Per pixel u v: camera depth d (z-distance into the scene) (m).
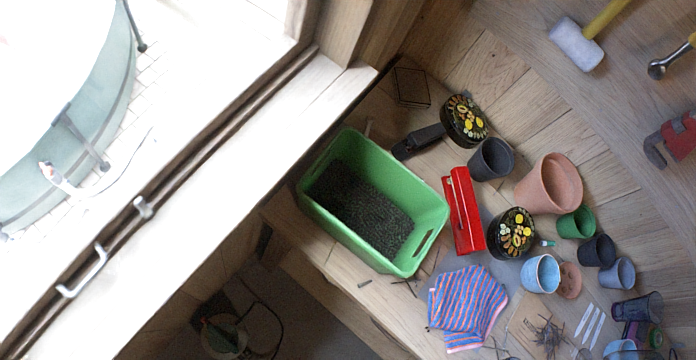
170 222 0.543
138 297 0.519
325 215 0.692
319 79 0.597
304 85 0.594
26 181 1.416
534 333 0.755
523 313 0.767
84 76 1.338
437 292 0.761
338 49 0.572
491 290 0.768
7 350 0.487
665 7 0.331
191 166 0.547
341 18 0.512
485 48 0.725
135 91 1.889
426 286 0.788
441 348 0.758
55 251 0.483
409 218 0.810
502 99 0.792
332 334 1.617
